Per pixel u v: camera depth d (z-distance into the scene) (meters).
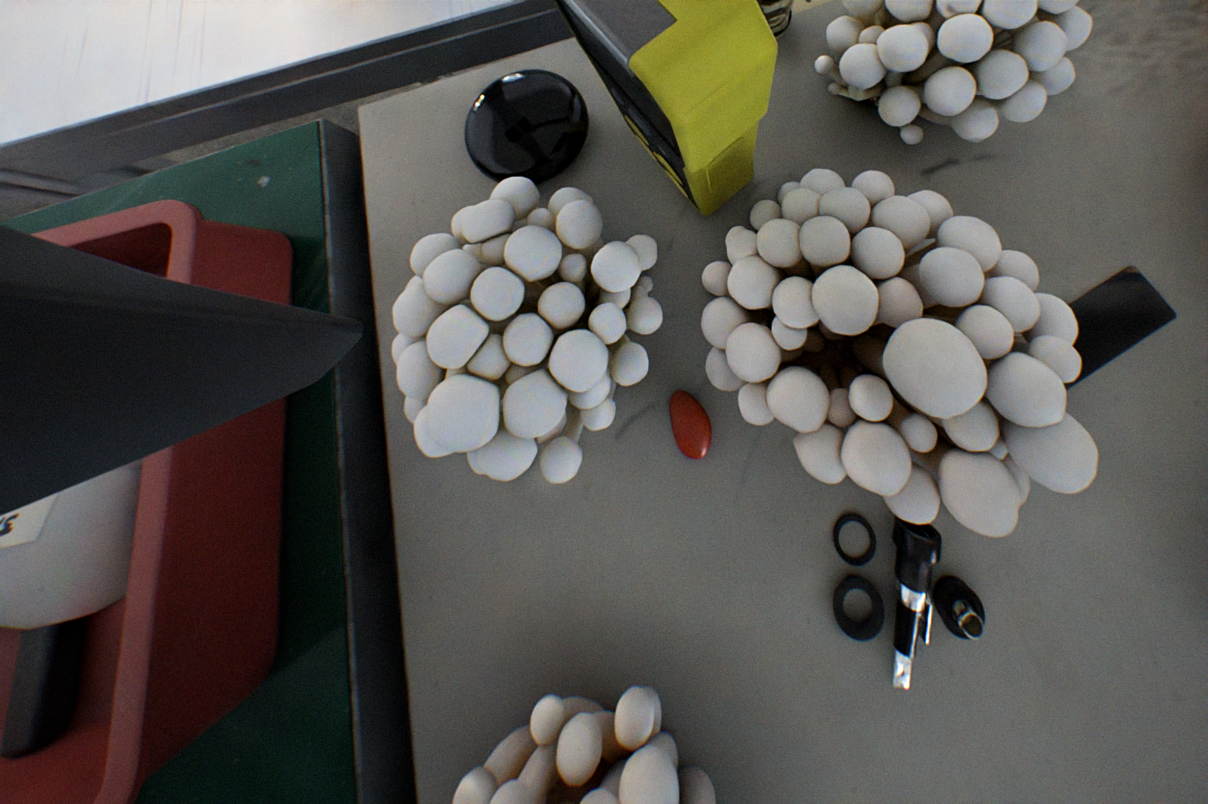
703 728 0.169
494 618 0.184
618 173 0.239
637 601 0.183
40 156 0.293
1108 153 0.225
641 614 0.181
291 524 0.199
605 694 0.174
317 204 0.245
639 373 0.159
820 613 0.177
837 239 0.141
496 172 0.224
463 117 0.256
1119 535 0.179
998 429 0.139
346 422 0.215
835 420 0.142
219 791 0.173
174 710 0.150
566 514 0.193
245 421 0.192
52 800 0.142
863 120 0.239
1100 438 0.189
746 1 0.105
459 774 0.170
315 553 0.195
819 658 0.173
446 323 0.140
